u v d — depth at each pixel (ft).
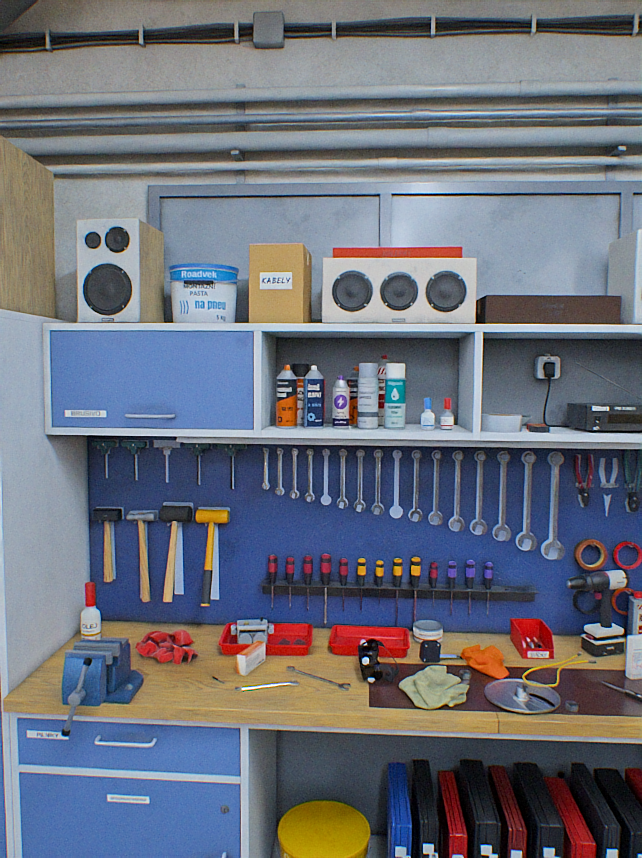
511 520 7.705
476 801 6.472
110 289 6.848
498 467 7.670
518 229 7.528
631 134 7.088
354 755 8.112
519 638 7.241
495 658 6.908
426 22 7.465
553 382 7.630
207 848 6.221
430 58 7.491
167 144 7.426
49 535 7.043
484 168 7.541
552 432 6.756
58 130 7.826
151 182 7.799
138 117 7.521
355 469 7.781
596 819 6.331
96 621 7.413
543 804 6.479
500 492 7.689
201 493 7.922
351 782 8.140
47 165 7.865
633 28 7.247
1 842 6.357
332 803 7.383
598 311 6.597
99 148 7.488
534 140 7.176
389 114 7.326
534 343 7.612
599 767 7.924
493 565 7.757
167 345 6.757
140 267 6.870
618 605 7.696
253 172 7.714
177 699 6.159
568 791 6.901
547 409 7.657
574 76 7.403
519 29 7.347
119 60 7.719
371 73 7.545
